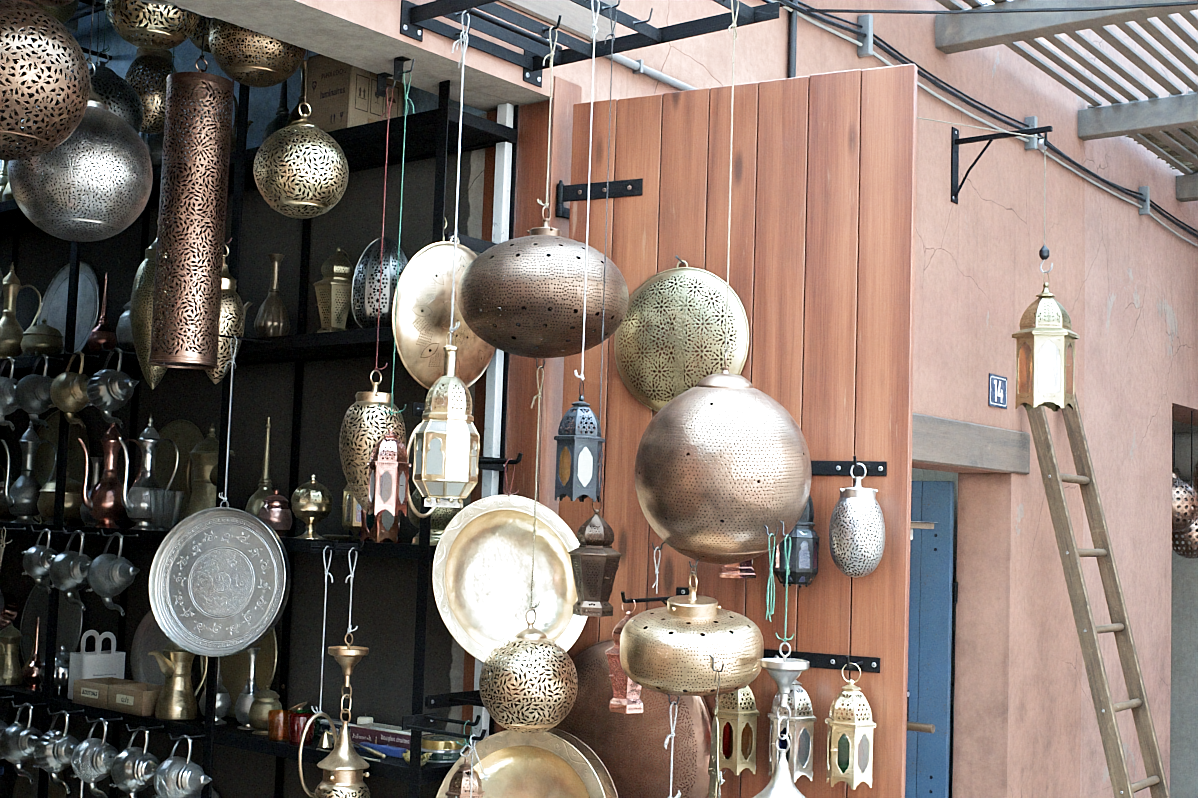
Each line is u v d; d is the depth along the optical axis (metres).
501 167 3.223
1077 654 5.536
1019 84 5.227
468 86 3.116
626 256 3.083
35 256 4.467
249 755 3.634
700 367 2.935
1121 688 5.913
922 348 4.559
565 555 3.041
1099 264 5.823
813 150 2.902
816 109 2.907
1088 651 4.918
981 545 5.127
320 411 3.575
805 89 2.922
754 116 2.970
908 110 2.815
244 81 3.355
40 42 2.347
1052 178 5.451
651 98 3.088
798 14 3.982
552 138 3.173
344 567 3.474
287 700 3.562
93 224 3.048
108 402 3.619
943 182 4.708
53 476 4.266
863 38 4.262
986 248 4.960
